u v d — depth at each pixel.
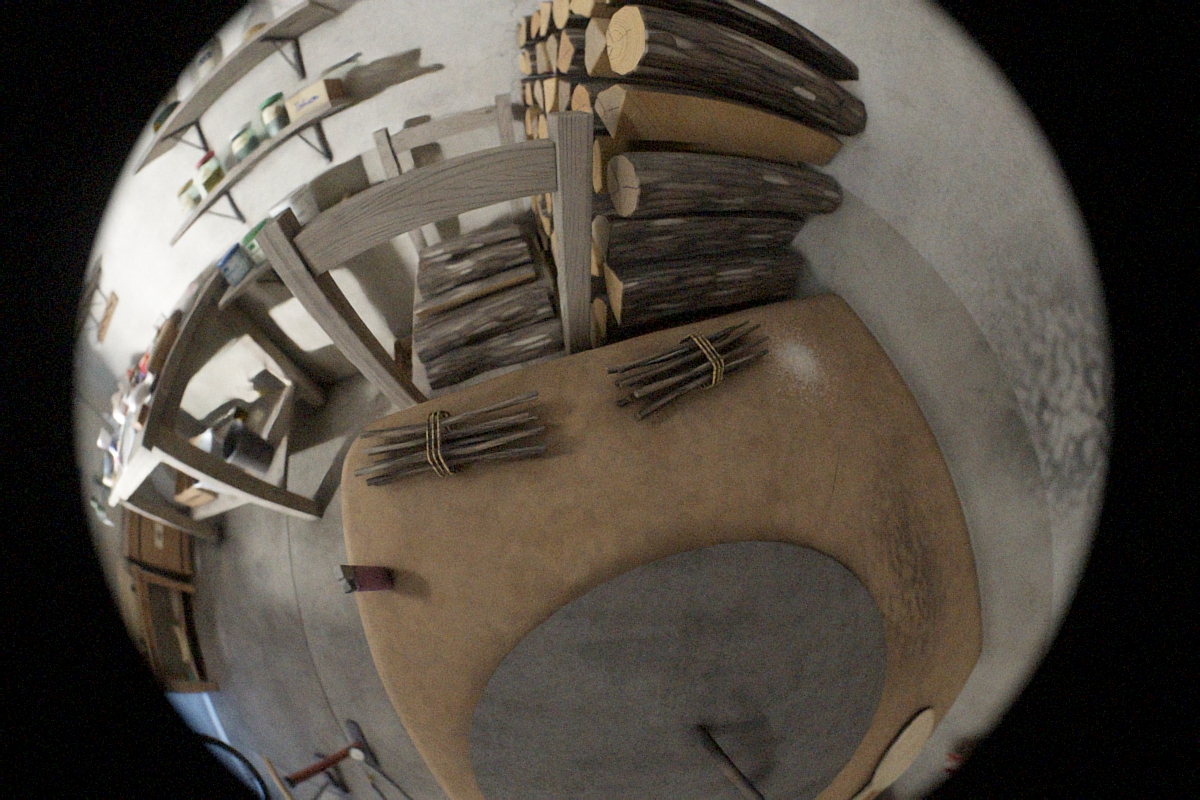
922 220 0.224
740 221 0.397
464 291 0.655
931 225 0.211
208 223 0.258
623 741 0.137
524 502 0.278
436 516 0.265
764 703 0.144
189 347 0.299
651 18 0.106
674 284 0.435
